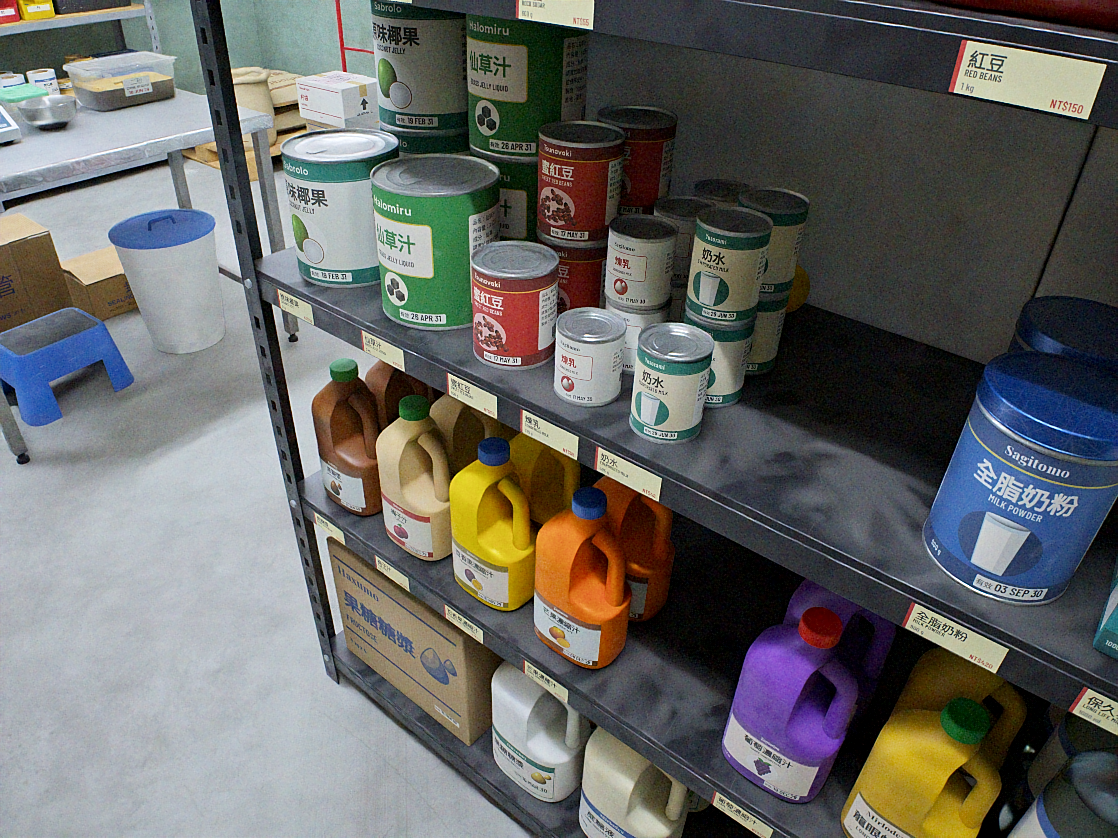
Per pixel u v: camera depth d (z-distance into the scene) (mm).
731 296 779
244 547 1969
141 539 1978
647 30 579
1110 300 850
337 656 1587
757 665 857
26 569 1874
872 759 818
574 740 1274
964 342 977
